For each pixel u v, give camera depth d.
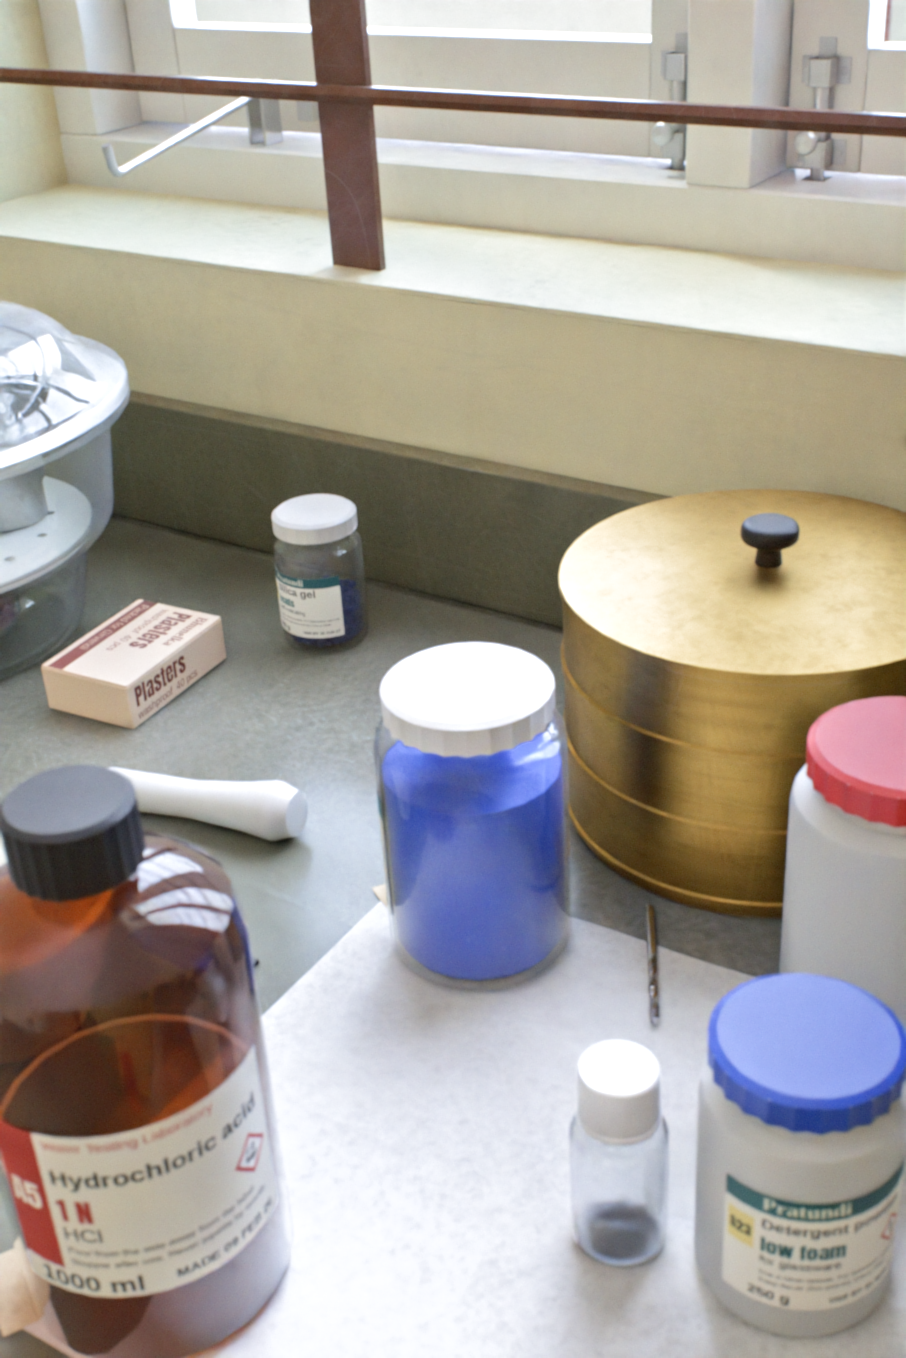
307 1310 0.566
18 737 0.932
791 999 0.532
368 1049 0.682
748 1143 0.507
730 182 0.992
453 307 0.971
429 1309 0.563
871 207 0.948
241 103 1.179
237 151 1.208
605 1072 0.545
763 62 0.962
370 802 0.850
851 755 0.604
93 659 0.946
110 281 1.134
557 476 0.974
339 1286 0.574
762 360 0.868
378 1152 0.630
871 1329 0.545
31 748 0.920
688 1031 0.680
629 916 0.752
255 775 0.880
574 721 0.775
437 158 1.128
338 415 1.065
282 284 1.042
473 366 0.983
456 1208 0.603
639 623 0.719
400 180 1.134
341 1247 0.590
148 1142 0.496
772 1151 0.503
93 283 1.145
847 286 0.934
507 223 1.099
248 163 1.207
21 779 0.891
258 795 0.808
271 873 0.799
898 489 0.856
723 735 0.697
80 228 1.181
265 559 1.130
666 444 0.927
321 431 1.068
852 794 0.591
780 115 0.819
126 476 1.189
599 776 0.761
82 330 1.174
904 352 0.824
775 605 0.720
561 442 0.970
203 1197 0.518
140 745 0.916
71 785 0.494
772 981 0.540
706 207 1.009
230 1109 0.514
